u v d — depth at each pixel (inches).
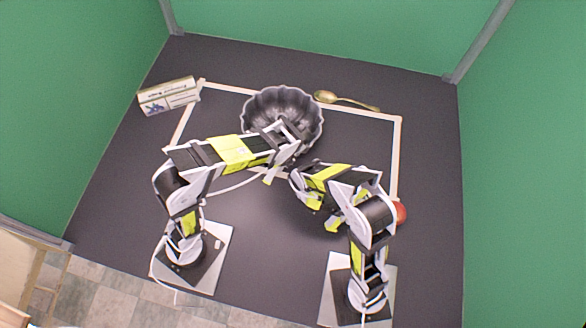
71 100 33.33
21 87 26.56
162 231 35.93
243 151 23.52
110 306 57.75
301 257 34.25
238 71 47.43
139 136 42.22
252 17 46.04
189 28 51.13
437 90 45.00
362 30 43.14
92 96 36.63
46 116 30.27
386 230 21.79
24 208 29.44
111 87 39.85
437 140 40.96
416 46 42.96
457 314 30.77
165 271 33.38
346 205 20.95
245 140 25.02
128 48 41.54
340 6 40.76
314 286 32.77
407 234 35.14
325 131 41.98
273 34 47.89
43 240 31.28
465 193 36.71
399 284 32.57
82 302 58.02
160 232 35.88
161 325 56.18
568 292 17.84
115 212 37.11
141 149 41.24
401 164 39.39
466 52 41.16
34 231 29.83
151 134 42.33
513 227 26.30
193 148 21.10
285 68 47.52
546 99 24.94
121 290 59.23
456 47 41.13
